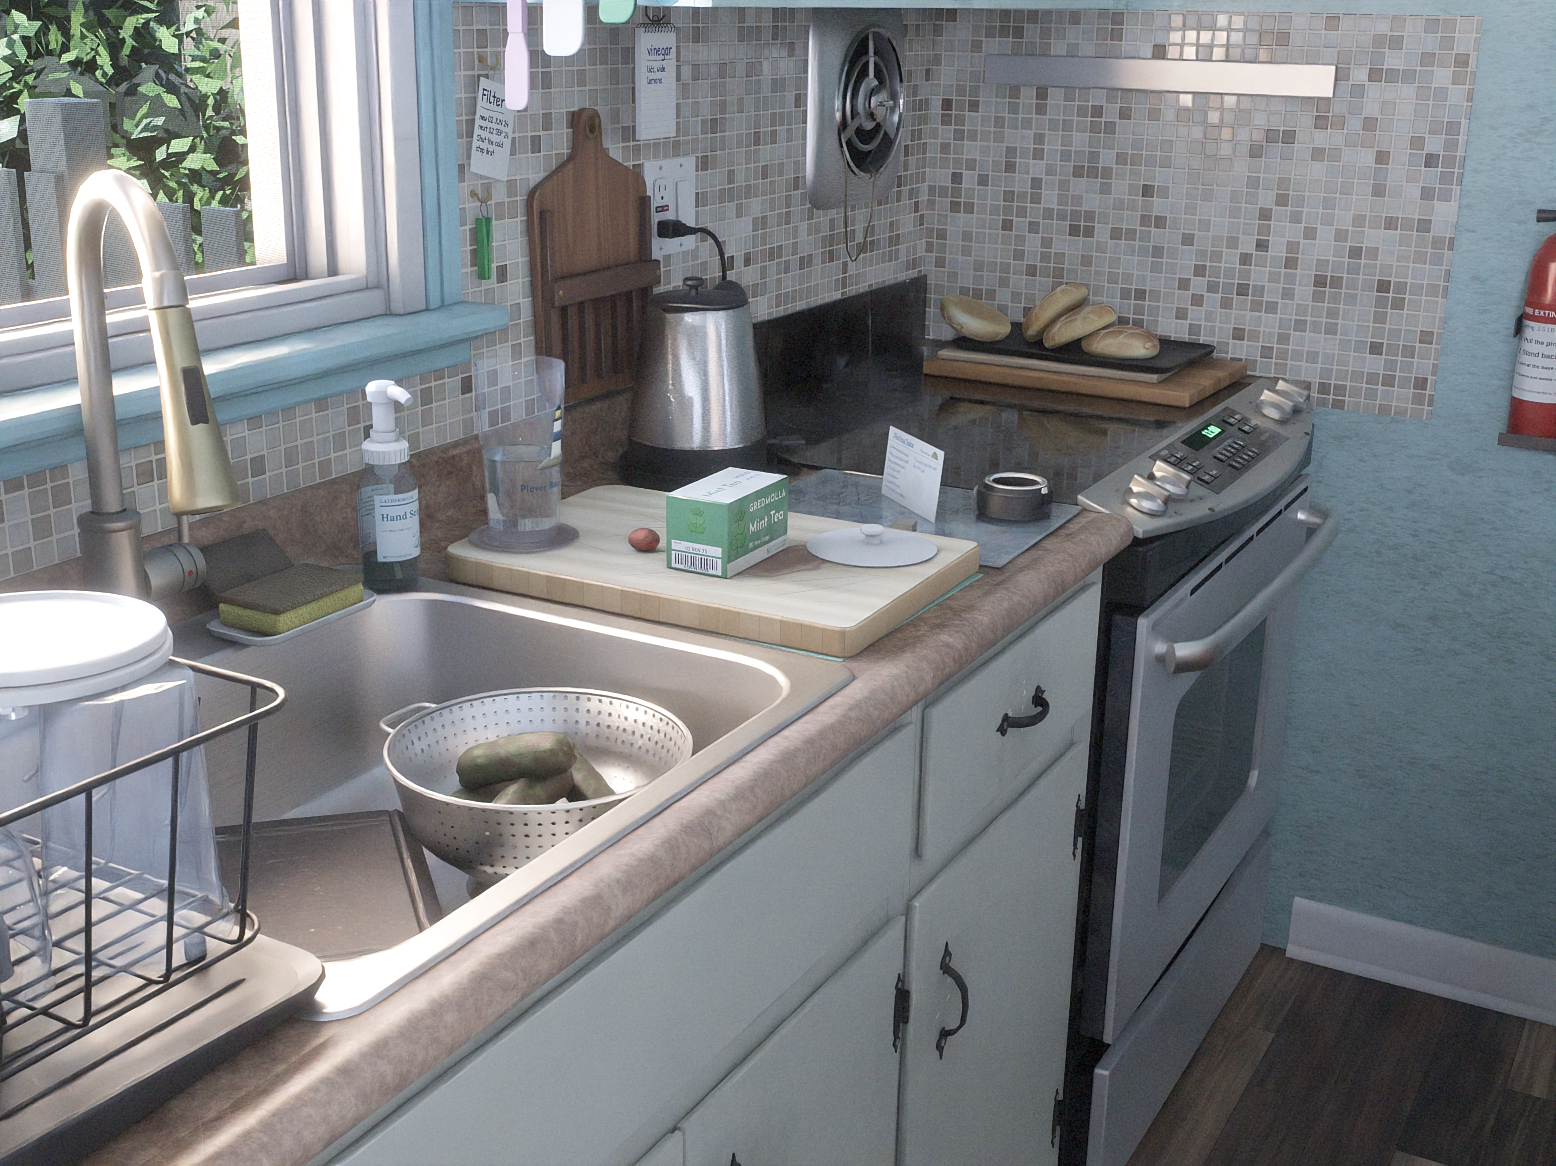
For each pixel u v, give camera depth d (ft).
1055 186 9.051
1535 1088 8.343
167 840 4.621
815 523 5.944
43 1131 2.714
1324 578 8.921
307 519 5.659
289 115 5.881
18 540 4.780
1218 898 8.543
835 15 8.114
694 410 6.547
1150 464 7.023
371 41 5.685
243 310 5.426
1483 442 8.390
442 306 6.107
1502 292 8.182
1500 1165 7.784
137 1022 3.085
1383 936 9.205
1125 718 6.666
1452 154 8.116
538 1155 3.703
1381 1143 7.921
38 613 3.312
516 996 3.425
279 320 5.518
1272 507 7.985
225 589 5.213
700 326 6.499
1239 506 7.002
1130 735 6.667
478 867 4.516
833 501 6.526
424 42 5.781
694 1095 4.354
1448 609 8.666
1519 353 7.994
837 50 8.146
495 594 5.445
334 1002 3.243
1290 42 8.329
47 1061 2.961
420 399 6.117
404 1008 3.241
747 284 7.917
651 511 6.049
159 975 3.228
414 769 4.885
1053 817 6.328
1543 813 8.697
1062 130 8.959
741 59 7.567
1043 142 9.022
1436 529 8.596
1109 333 8.537
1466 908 9.003
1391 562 8.740
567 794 4.999
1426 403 8.450
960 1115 5.975
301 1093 2.993
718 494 5.375
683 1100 4.308
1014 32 8.949
